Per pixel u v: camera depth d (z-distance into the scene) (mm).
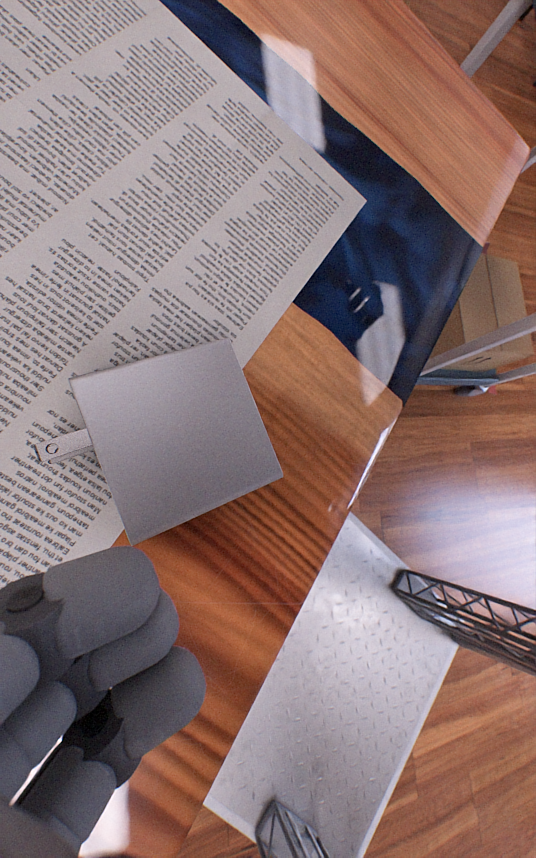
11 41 155
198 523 149
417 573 800
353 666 762
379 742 753
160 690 68
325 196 203
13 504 127
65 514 132
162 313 158
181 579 143
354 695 752
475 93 277
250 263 178
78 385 113
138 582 59
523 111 1752
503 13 658
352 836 701
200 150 179
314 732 710
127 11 178
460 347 767
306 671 725
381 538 1050
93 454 138
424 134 246
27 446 131
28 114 152
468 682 1070
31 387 135
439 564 1107
